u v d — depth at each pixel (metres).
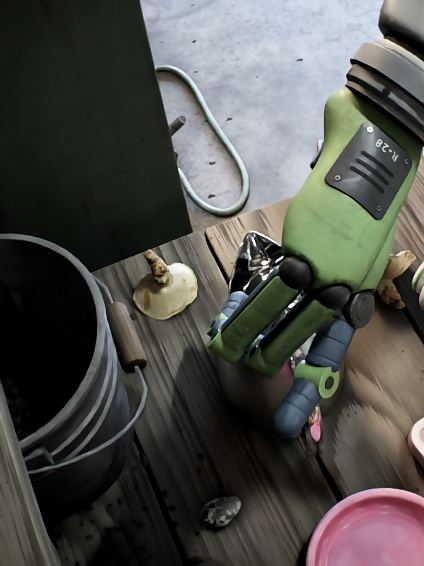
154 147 0.794
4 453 0.351
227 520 0.653
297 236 0.382
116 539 0.664
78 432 0.571
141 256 0.831
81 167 0.774
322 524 0.627
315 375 0.401
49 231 0.824
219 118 2.140
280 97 2.166
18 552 0.324
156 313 0.785
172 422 0.723
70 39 0.655
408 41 0.386
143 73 0.717
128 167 0.801
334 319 0.408
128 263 0.828
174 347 0.767
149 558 0.653
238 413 0.712
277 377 0.648
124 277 0.818
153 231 0.892
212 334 0.435
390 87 0.383
